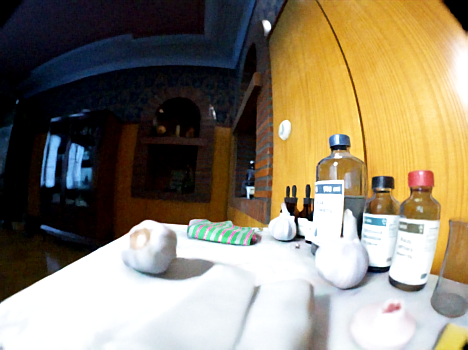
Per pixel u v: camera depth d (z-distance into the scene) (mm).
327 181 201
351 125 273
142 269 131
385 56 148
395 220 126
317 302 105
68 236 1437
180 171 2485
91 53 1540
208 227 301
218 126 2226
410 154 148
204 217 2169
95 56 1654
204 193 2161
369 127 227
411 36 75
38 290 52
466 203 54
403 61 117
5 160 1007
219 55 2149
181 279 142
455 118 60
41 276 735
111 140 1795
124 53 1816
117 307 81
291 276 157
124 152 2033
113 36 1391
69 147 1483
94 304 74
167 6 1136
